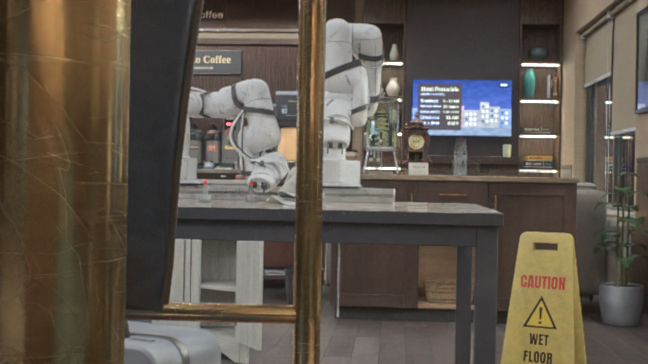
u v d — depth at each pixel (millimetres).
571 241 3438
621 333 4737
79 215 188
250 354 3977
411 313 5037
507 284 4943
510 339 3427
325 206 2031
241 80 8912
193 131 8660
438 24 8498
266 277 5734
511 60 8442
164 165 425
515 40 8439
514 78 8439
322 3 1169
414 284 4977
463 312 2554
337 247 2701
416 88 8435
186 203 2063
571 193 4909
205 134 8940
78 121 188
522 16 8440
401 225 1791
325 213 1797
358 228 1800
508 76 8444
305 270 1163
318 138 1167
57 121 185
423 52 8509
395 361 3881
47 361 185
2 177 184
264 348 4125
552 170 8414
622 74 6518
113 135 195
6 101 184
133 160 417
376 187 4995
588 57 7668
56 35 185
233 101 2464
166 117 423
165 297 431
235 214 1817
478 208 2106
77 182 188
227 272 4145
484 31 8463
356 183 2563
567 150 8108
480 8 8466
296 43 8838
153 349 1397
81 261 189
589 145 7772
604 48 7085
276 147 8387
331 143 2308
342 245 5009
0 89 184
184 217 1828
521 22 8435
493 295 1771
